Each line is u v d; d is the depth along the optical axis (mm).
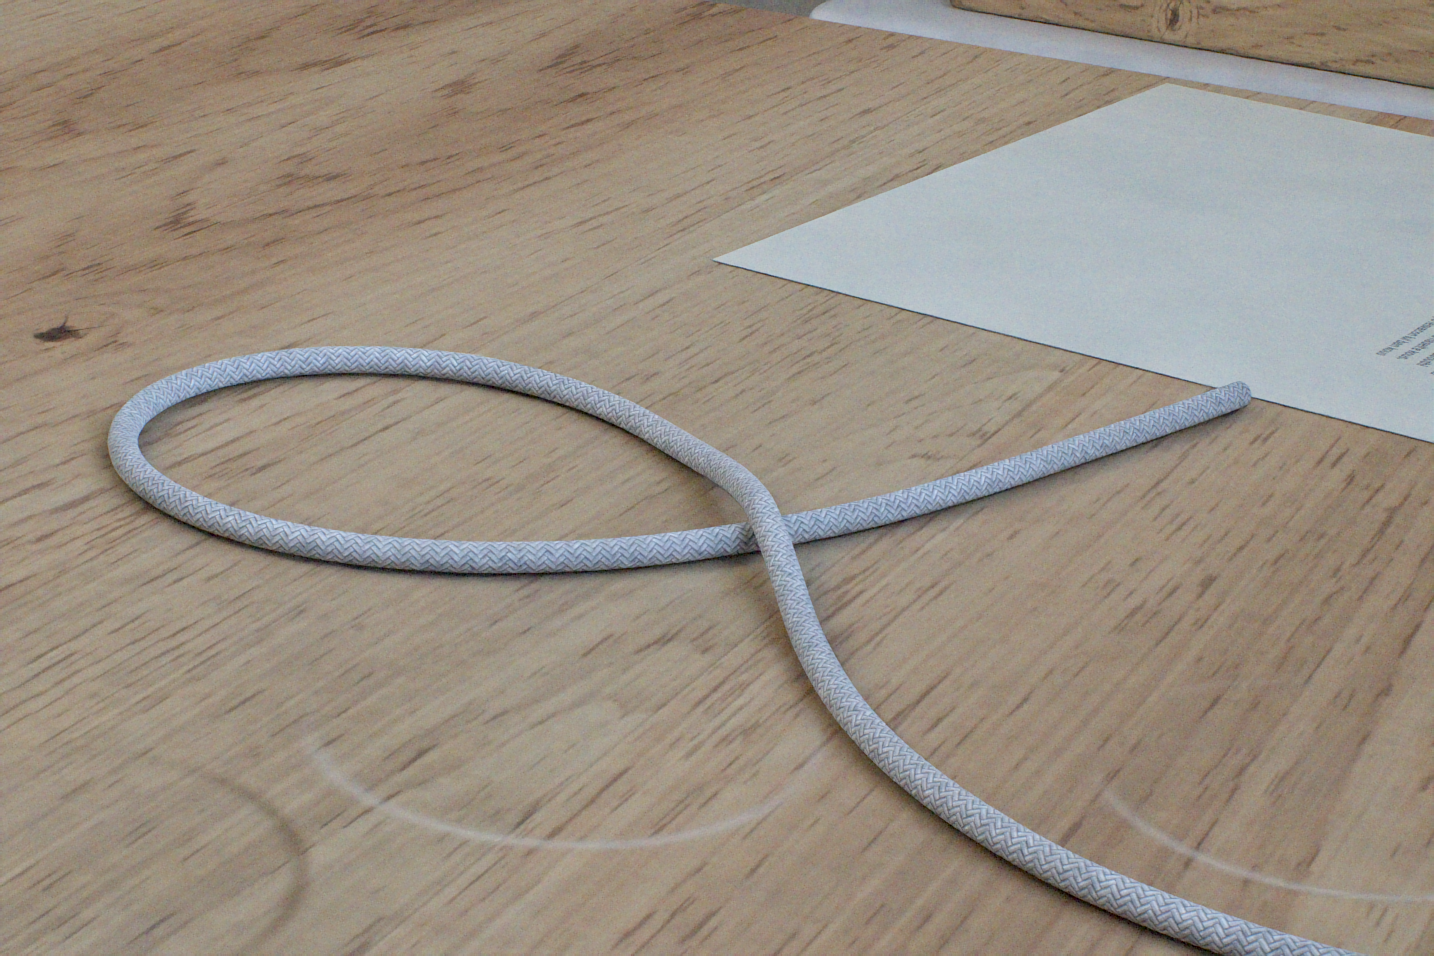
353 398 553
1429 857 415
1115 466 545
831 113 759
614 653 459
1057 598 489
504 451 533
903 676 458
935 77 799
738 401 564
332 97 743
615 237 652
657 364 580
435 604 472
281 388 555
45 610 461
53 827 399
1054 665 465
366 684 444
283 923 380
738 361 584
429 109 739
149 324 583
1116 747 440
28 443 523
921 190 699
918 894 397
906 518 513
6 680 438
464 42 802
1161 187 713
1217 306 633
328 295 605
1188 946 389
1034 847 401
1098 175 719
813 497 522
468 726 434
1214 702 456
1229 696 459
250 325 586
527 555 481
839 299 623
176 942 374
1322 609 491
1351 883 407
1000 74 806
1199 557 508
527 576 484
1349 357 607
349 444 532
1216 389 570
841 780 425
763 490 496
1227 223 689
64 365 559
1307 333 620
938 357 593
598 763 426
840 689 441
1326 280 654
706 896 393
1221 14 884
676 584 484
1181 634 479
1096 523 519
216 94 739
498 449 534
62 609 462
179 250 626
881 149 731
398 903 387
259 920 381
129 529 491
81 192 659
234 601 468
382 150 703
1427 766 441
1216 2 884
